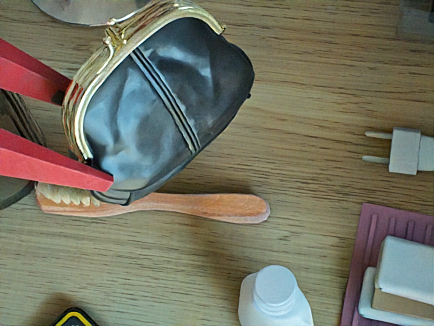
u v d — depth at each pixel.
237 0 0.790
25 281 0.717
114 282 0.713
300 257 0.711
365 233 0.712
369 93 0.754
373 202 0.723
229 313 0.700
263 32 0.778
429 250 0.621
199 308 0.702
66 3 0.789
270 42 0.775
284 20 0.781
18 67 0.503
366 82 0.757
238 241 0.718
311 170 0.734
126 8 0.786
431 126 0.741
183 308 0.703
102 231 0.727
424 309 0.671
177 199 0.718
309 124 0.748
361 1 0.783
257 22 0.782
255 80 0.764
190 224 0.725
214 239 0.720
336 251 0.711
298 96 0.757
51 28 0.791
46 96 0.520
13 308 0.711
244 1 0.789
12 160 0.475
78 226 0.730
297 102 0.755
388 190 0.725
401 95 0.752
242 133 0.749
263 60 0.770
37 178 0.489
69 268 0.719
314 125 0.747
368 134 0.733
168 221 0.727
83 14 0.786
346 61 0.765
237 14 0.786
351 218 0.719
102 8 0.785
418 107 0.747
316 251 0.712
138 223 0.728
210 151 0.745
